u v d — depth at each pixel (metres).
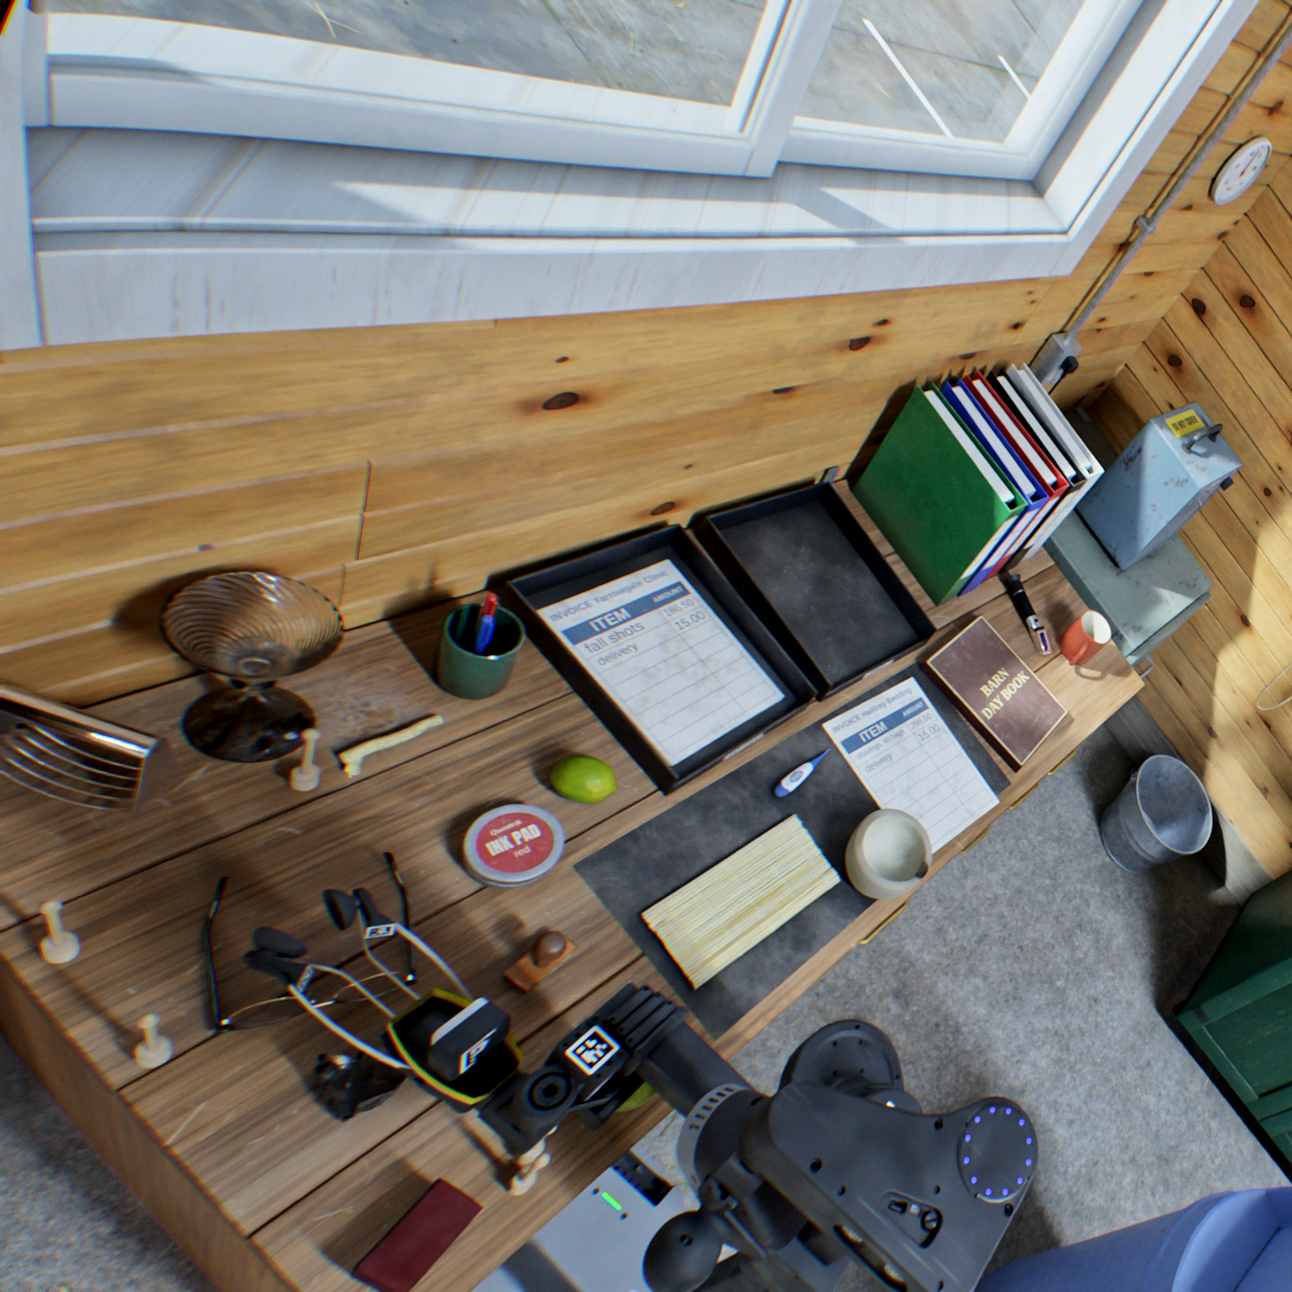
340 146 0.735
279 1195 0.841
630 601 1.311
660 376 1.107
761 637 1.402
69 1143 1.211
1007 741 1.675
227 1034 0.864
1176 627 2.357
